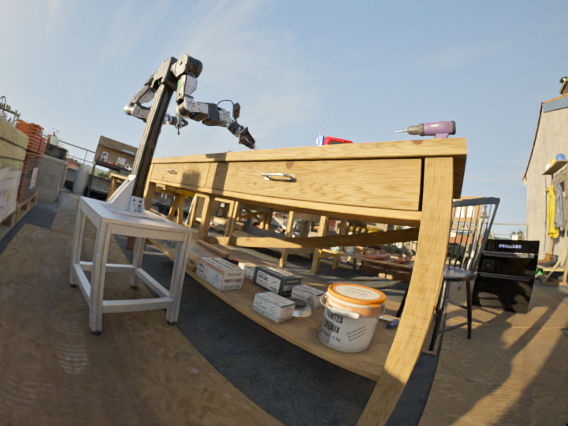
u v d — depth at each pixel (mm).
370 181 567
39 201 2166
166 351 649
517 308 903
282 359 765
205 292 1393
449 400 359
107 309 631
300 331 684
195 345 759
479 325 898
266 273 1133
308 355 811
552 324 485
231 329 971
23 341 331
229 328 977
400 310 1142
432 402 382
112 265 1019
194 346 749
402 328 383
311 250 3090
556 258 1364
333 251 2480
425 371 594
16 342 306
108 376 406
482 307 1205
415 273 414
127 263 1460
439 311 827
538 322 609
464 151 396
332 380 622
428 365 634
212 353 727
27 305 501
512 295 997
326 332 610
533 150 3250
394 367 351
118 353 533
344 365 485
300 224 8107
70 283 812
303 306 857
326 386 585
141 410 330
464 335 824
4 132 726
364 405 458
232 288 1016
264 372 658
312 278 2284
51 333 450
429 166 462
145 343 654
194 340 795
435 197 434
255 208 3838
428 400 399
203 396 463
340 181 631
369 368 448
